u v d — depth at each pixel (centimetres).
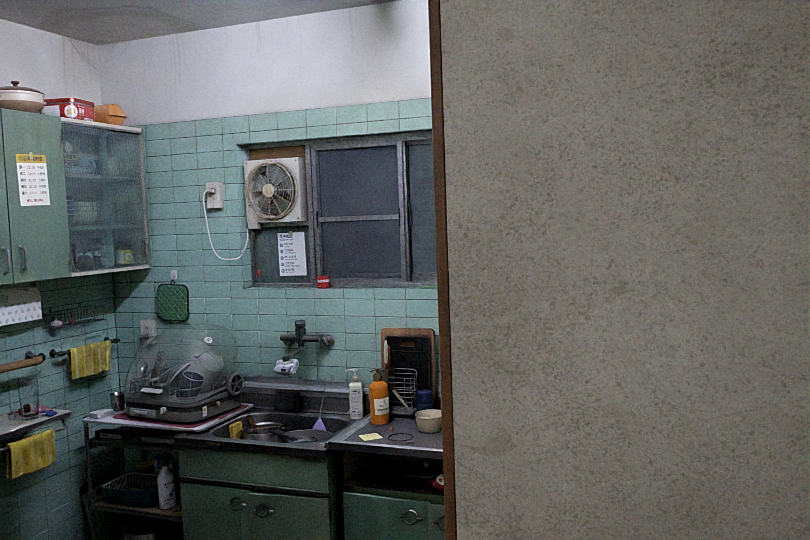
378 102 325.9
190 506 314.3
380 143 335.7
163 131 367.8
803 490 62.1
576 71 65.9
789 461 62.3
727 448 64.0
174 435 343.7
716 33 61.7
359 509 288.7
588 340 67.5
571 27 65.8
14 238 294.9
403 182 334.9
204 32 354.9
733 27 61.2
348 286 346.4
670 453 65.7
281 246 360.1
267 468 298.9
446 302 71.9
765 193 61.3
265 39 343.4
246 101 349.7
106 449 381.5
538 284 68.7
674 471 65.7
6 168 291.7
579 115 66.2
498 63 68.4
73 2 304.8
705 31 62.0
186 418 320.0
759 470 63.2
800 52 59.6
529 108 67.7
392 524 284.1
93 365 363.8
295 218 348.5
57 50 353.8
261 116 347.3
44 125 309.2
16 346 330.6
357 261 345.0
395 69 321.8
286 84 341.4
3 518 323.6
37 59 342.8
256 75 346.6
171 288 371.1
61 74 356.0
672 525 66.1
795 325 61.3
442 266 71.7
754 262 62.0
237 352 362.6
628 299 65.9
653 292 65.1
